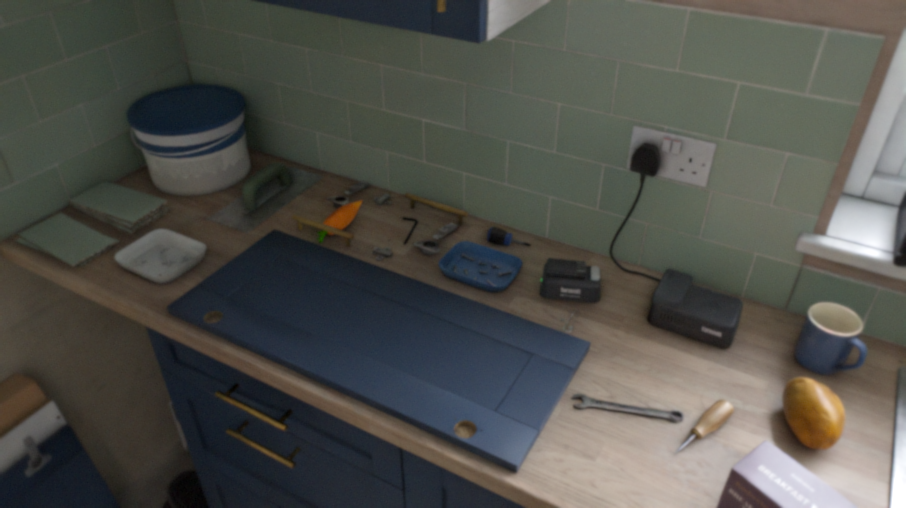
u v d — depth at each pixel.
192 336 1.244
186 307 1.277
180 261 1.415
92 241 1.452
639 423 1.077
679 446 1.042
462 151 1.476
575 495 0.974
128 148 1.693
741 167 1.192
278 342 1.201
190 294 1.307
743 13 1.075
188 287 1.353
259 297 1.302
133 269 1.363
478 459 1.024
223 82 1.740
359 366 1.153
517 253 1.441
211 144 1.566
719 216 1.260
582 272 1.294
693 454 1.030
